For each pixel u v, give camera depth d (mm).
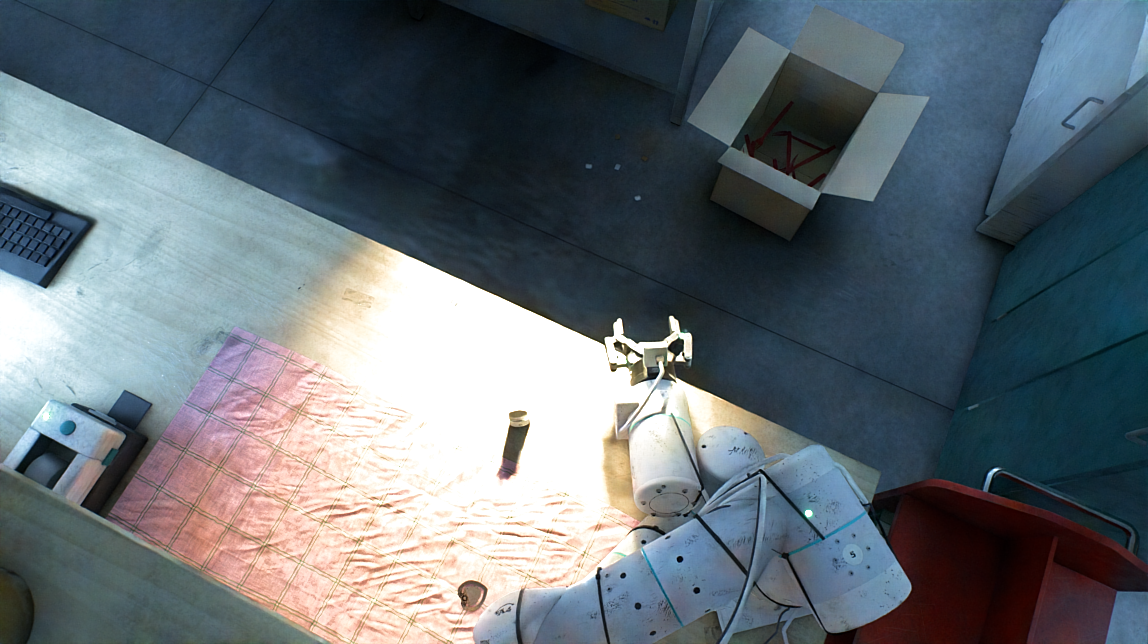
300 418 1355
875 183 2086
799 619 1243
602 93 2649
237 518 1298
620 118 2615
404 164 2558
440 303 1428
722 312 2377
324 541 1285
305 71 2684
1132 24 1940
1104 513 1266
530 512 1299
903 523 1395
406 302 1429
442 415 1356
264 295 1435
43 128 1558
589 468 1325
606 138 2589
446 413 1357
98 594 673
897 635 1332
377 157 2567
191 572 679
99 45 2722
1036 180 2158
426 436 1344
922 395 2287
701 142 2582
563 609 905
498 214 2494
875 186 2081
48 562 682
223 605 670
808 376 2307
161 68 2689
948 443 2207
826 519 872
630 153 2569
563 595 921
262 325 1415
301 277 1447
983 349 2223
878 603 843
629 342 1260
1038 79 2477
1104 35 2091
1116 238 1768
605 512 1299
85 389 1376
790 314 2374
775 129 2592
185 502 1308
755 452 1087
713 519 914
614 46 2496
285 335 1408
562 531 1289
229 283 1443
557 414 1357
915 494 1391
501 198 2514
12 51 2714
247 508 1303
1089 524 1696
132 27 2748
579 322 2368
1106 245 1798
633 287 2407
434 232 2473
